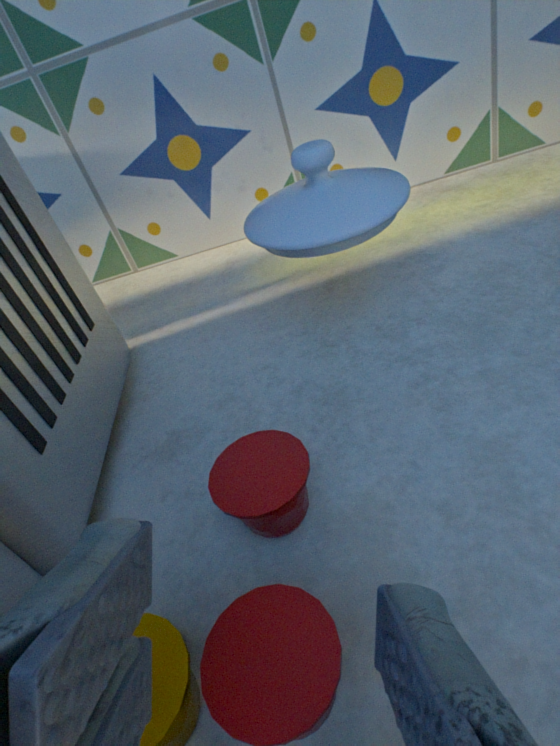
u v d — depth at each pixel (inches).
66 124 12.88
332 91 12.89
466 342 8.88
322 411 8.58
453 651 3.19
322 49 12.28
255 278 13.08
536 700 4.73
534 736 4.54
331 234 7.63
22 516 6.06
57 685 2.40
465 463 6.98
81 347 8.56
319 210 7.97
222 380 10.08
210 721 5.39
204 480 8.13
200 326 11.98
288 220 8.13
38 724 2.22
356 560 6.34
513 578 5.64
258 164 13.91
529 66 12.88
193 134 13.28
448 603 5.63
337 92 12.92
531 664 4.97
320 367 9.51
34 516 6.24
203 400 9.75
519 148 14.19
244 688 4.60
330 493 7.24
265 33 11.98
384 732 4.88
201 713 5.48
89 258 15.26
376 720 4.98
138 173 13.80
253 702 4.48
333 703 5.03
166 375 10.79
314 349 10.00
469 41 12.42
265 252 14.13
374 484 7.14
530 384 7.73
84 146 13.25
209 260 14.81
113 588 3.18
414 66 12.67
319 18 11.87
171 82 12.48
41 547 6.32
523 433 7.08
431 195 13.92
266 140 13.53
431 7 11.90
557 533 5.88
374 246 12.58
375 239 12.86
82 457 7.66
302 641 4.77
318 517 6.99
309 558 6.55
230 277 13.55
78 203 14.19
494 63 12.77
